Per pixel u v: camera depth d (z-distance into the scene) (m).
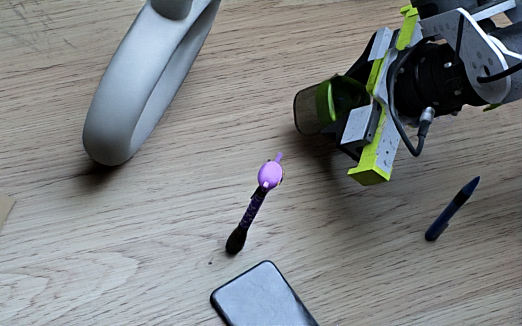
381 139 1.144
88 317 1.182
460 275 1.283
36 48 1.291
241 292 1.215
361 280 1.258
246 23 1.357
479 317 1.268
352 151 1.174
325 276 1.251
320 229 1.272
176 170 1.266
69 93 1.277
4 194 1.213
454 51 1.087
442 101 1.120
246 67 1.334
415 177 1.321
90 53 1.302
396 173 1.318
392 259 1.275
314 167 1.300
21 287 1.180
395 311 1.251
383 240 1.282
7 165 1.229
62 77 1.283
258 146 1.297
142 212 1.239
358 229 1.281
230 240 1.217
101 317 1.185
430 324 1.253
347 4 1.396
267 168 1.092
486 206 1.324
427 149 1.338
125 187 1.246
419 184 1.318
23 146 1.241
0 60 1.276
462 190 1.196
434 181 1.324
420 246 1.288
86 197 1.233
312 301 1.237
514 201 1.334
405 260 1.277
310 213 1.277
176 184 1.259
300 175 1.293
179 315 1.202
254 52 1.344
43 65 1.284
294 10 1.378
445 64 1.081
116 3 1.334
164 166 1.265
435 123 1.354
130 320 1.190
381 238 1.282
